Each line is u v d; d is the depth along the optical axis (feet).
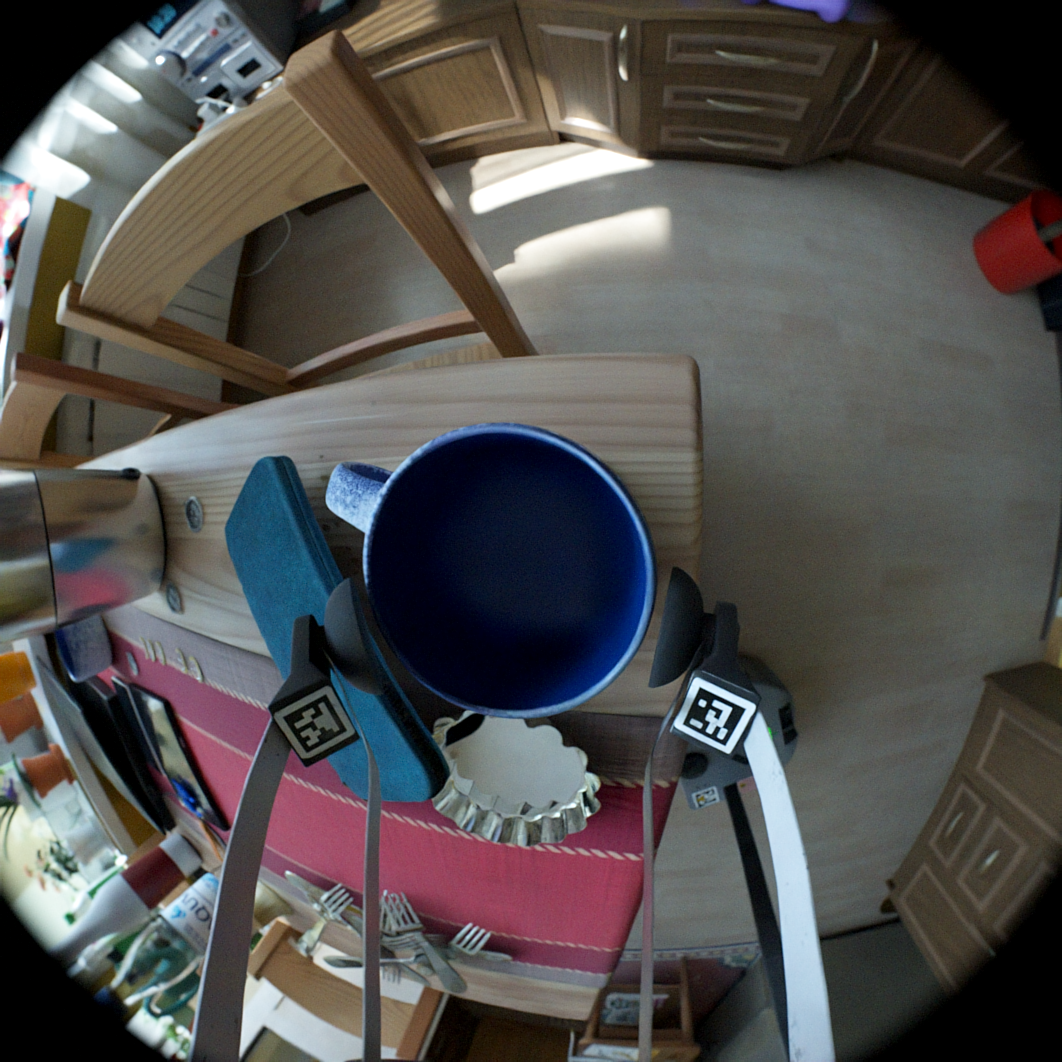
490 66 1.593
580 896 0.684
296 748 0.281
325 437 0.668
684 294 2.646
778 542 2.729
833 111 1.268
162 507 0.827
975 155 1.154
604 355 0.559
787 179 2.201
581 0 0.960
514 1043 4.058
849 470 2.515
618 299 2.766
